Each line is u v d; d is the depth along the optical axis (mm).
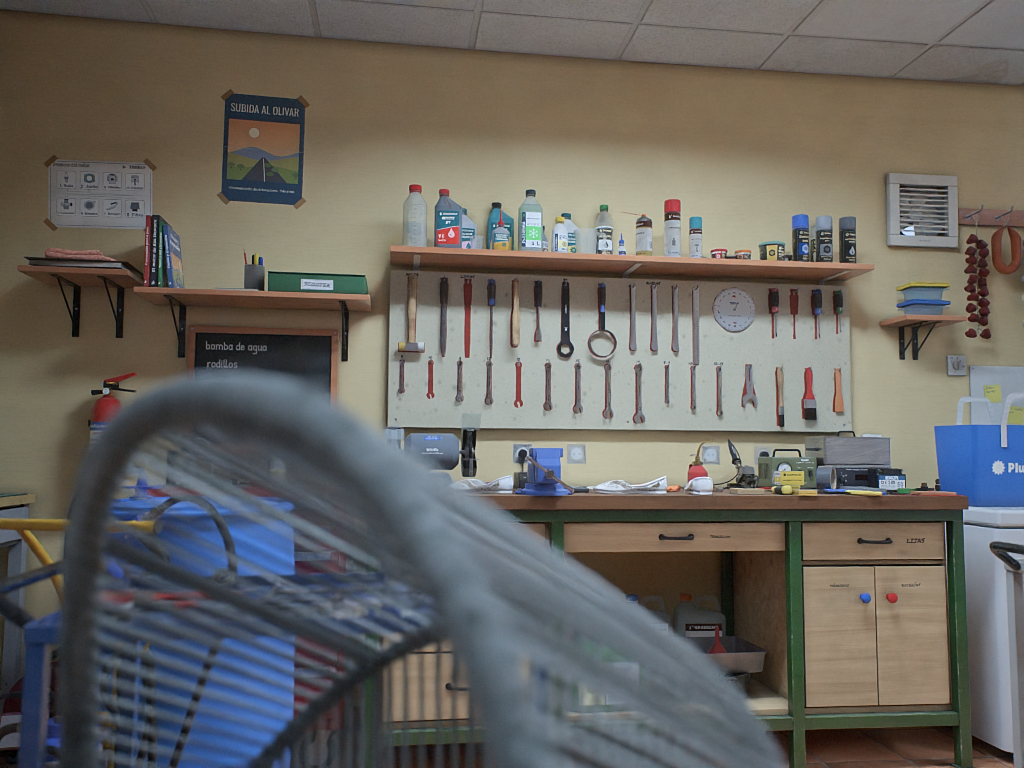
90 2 3192
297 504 664
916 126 3784
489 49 3507
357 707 3283
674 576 3501
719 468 3558
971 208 3797
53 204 3250
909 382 3703
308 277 3104
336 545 729
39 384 3203
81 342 3233
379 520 411
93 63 3304
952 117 3811
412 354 3365
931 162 3783
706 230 3616
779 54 3543
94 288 3252
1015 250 3719
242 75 3381
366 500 415
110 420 607
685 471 3536
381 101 3453
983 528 3086
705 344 3540
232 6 3198
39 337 3214
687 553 3515
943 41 3442
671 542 2846
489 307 3421
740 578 3387
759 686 3144
